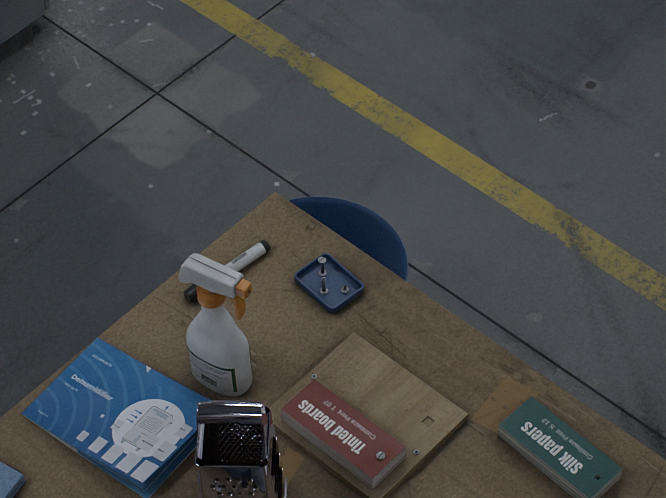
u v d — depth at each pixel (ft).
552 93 11.733
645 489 6.416
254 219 7.351
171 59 12.030
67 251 10.880
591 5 12.330
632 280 10.628
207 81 11.873
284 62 11.982
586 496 6.316
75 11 12.399
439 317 6.984
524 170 11.263
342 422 6.513
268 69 11.939
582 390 10.091
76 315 10.537
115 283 10.700
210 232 10.961
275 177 11.263
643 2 12.348
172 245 10.896
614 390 10.085
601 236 10.870
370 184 11.206
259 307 7.036
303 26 12.225
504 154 11.361
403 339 6.914
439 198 11.114
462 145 11.421
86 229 11.000
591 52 11.999
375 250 9.445
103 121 11.640
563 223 10.948
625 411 9.982
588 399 10.047
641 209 11.020
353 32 12.173
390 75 11.875
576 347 10.301
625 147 11.386
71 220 11.053
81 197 11.184
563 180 11.198
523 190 11.141
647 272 10.668
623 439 6.570
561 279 10.651
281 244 7.256
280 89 11.805
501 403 6.697
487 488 6.440
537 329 10.398
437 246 10.847
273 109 11.678
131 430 6.577
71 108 11.732
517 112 11.616
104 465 6.476
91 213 11.090
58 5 12.449
